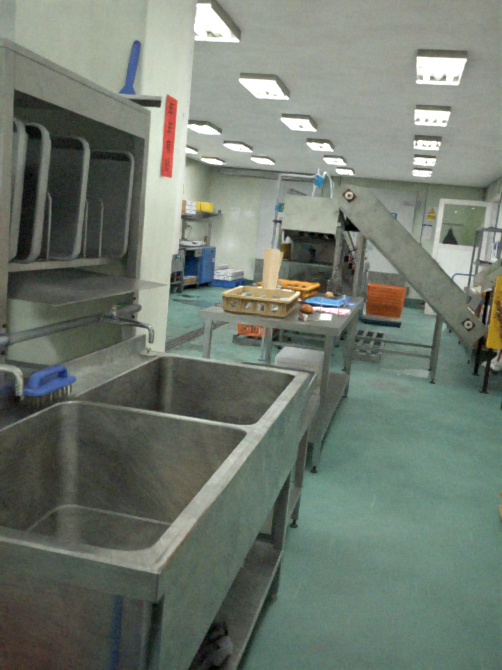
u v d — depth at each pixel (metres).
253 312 3.843
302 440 3.032
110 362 2.219
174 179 2.730
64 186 2.020
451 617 2.495
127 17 2.293
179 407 2.464
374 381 6.398
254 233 15.041
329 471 3.877
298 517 3.096
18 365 2.390
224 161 13.394
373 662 2.187
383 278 14.415
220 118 7.946
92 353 2.080
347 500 3.483
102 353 2.150
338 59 4.713
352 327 5.563
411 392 6.091
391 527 3.213
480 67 4.568
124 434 1.739
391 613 2.481
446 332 10.425
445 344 9.180
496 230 9.131
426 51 4.259
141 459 1.735
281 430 1.942
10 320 2.556
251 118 7.713
